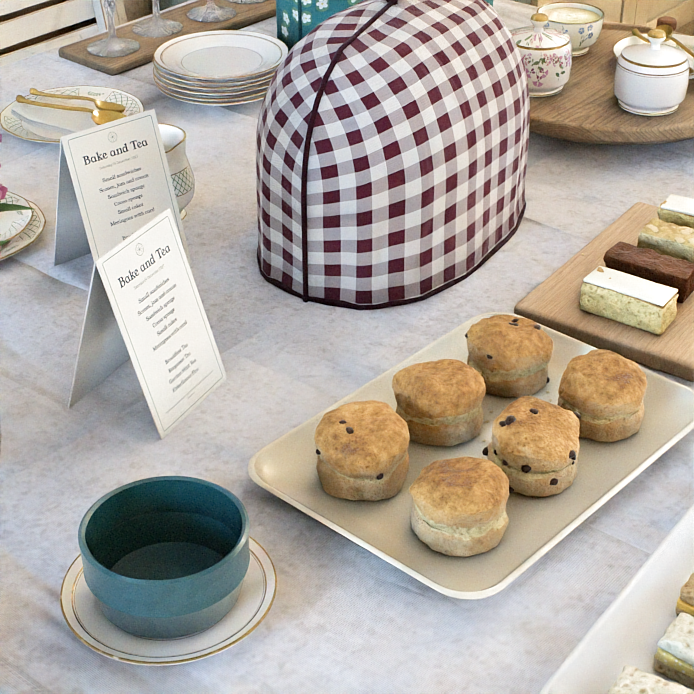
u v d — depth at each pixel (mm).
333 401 1081
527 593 895
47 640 855
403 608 883
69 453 1023
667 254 1221
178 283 1056
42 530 947
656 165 1454
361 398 1054
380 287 1191
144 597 809
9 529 948
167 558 895
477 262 1257
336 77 1132
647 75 1439
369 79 1127
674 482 994
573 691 804
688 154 1478
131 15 2748
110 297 990
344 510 954
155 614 816
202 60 1616
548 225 1337
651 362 1115
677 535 913
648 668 827
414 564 900
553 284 1202
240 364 1126
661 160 1465
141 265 1019
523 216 1353
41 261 1275
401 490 973
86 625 846
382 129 1128
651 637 849
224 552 894
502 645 855
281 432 1046
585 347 1110
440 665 840
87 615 856
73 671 833
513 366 1050
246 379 1108
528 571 913
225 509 881
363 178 1137
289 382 1104
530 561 888
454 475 908
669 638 811
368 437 948
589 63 1599
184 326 1062
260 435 1043
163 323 1040
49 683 824
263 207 1211
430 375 1007
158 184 1228
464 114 1171
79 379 1060
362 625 869
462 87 1171
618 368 1018
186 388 1063
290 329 1173
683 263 1181
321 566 917
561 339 1122
